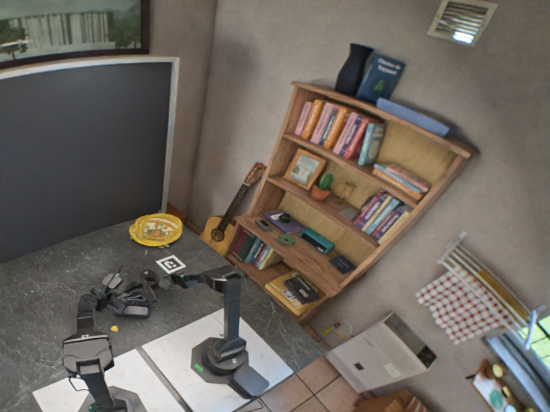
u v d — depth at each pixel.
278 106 1.126
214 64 1.223
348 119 0.760
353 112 0.731
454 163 0.503
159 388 0.914
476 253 0.697
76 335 0.619
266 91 1.113
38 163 0.938
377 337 1.211
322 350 0.992
